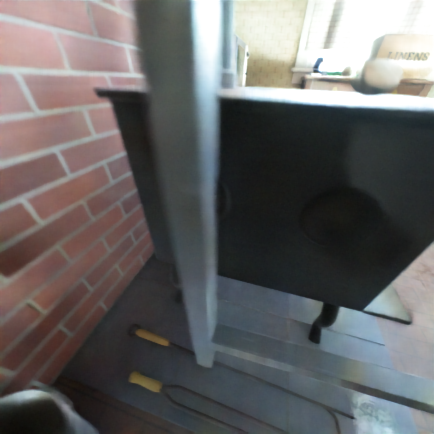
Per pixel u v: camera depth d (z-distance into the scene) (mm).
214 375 518
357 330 627
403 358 572
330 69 1586
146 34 111
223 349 406
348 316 664
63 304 489
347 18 1365
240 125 289
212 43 129
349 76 1251
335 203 321
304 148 285
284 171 314
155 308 662
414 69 1188
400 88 1191
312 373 370
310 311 673
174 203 186
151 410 460
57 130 400
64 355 520
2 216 341
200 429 438
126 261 701
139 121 329
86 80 439
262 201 359
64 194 439
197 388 495
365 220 325
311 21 1426
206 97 135
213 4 120
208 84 135
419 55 1148
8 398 323
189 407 466
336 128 259
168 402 472
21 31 320
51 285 449
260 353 384
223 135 305
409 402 345
